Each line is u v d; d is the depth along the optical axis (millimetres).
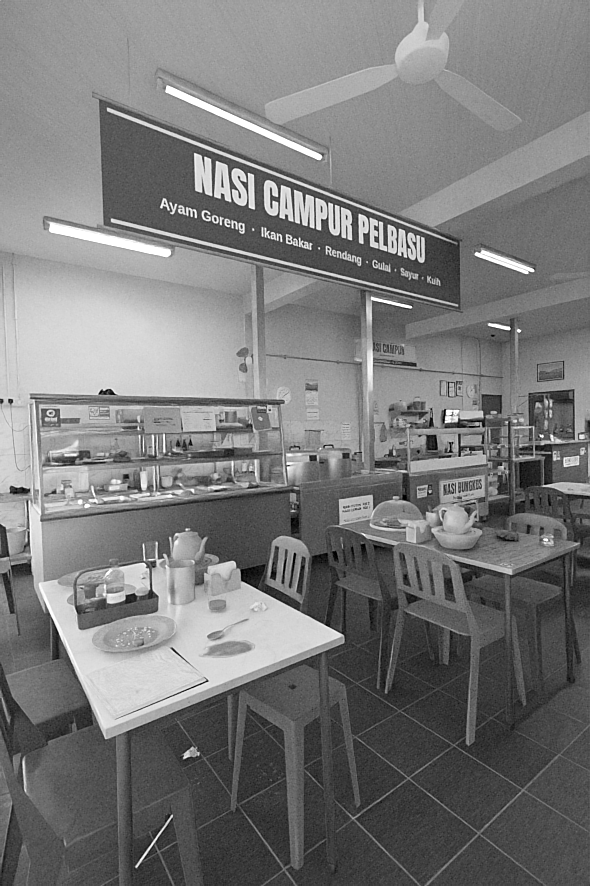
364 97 2679
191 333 6014
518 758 1836
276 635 1375
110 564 1522
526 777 1736
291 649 1285
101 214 4012
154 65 2408
